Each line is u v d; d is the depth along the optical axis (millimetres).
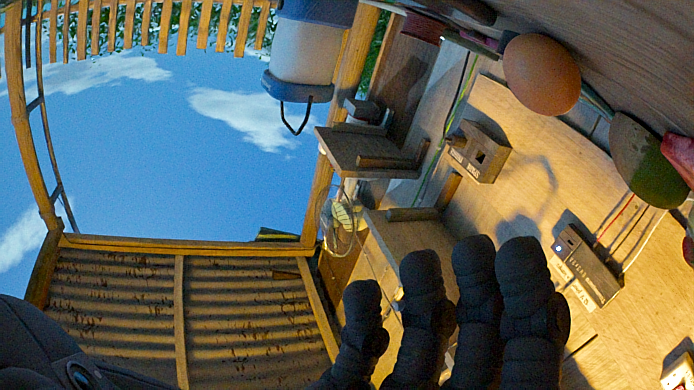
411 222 738
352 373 87
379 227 686
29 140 610
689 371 152
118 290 1070
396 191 988
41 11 399
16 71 411
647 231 287
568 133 419
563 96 113
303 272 1627
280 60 320
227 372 1056
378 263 1112
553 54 103
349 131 950
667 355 216
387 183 1038
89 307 922
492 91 572
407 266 89
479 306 75
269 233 1834
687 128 63
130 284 1141
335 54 334
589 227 393
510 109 535
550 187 467
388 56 981
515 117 527
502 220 603
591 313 377
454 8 110
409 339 85
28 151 620
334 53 332
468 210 699
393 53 950
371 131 981
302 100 349
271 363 1168
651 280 274
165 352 978
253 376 1091
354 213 1000
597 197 377
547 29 99
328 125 1263
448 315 86
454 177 693
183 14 765
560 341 51
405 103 914
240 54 972
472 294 76
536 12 83
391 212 695
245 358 1150
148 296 1145
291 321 1409
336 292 1510
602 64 93
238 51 961
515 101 520
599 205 374
